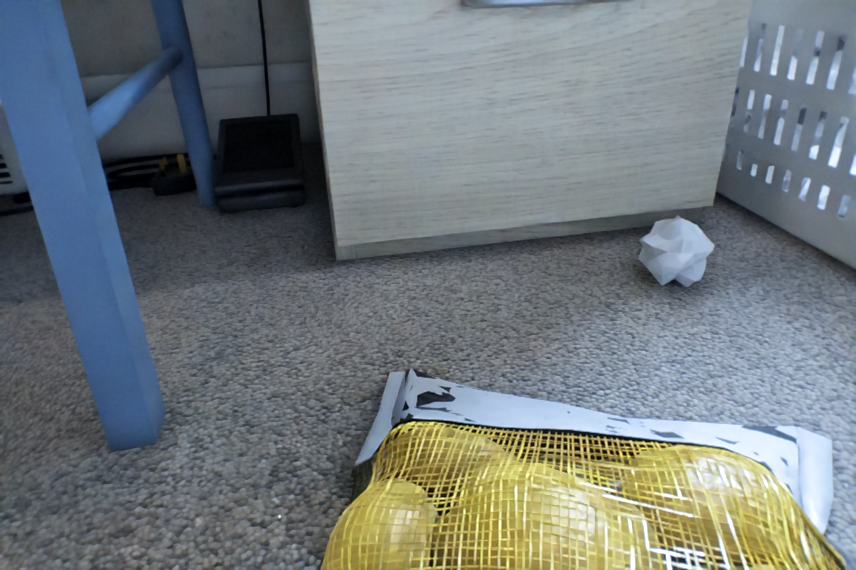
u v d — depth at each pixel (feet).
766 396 1.259
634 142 1.824
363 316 1.595
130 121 2.922
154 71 1.659
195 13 2.806
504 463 0.892
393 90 1.621
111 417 1.147
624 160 1.845
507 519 0.760
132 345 1.122
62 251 1.019
